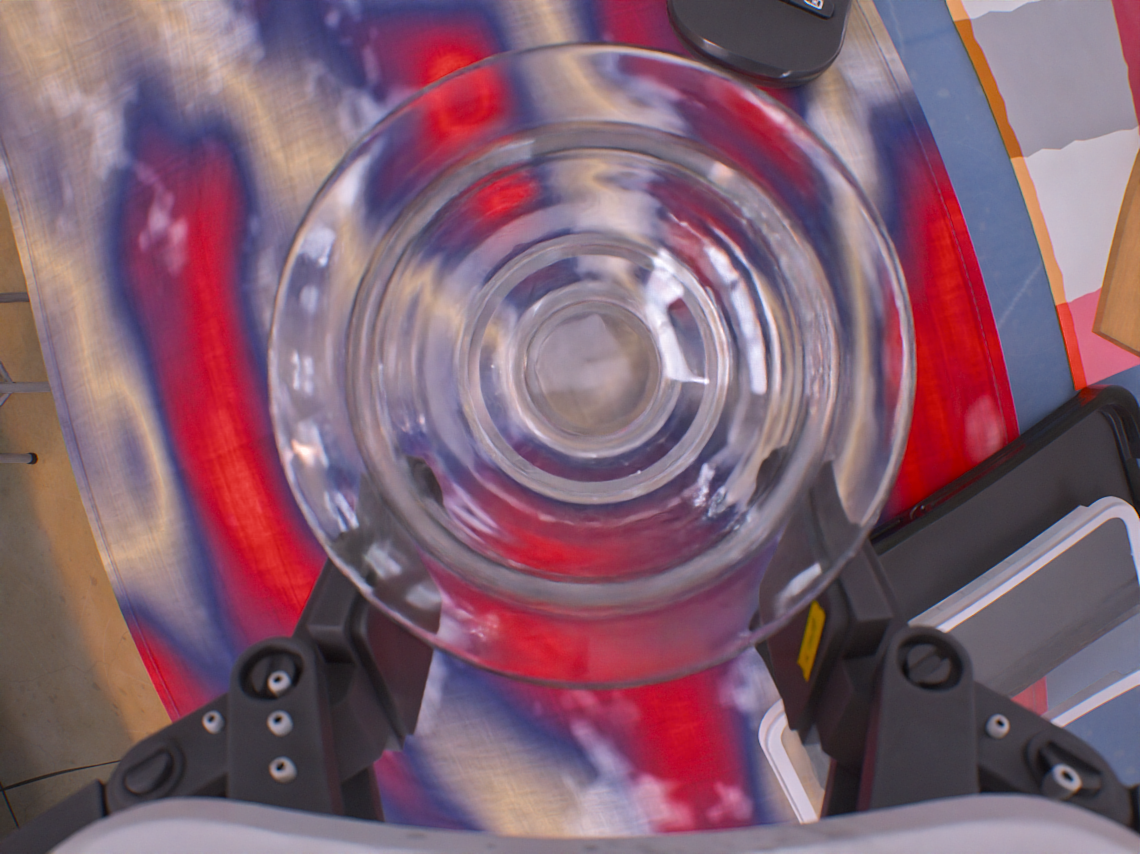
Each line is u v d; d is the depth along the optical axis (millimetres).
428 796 183
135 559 180
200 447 175
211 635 181
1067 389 165
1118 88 154
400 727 85
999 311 164
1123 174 157
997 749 56
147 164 168
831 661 74
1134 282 156
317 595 85
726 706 176
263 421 174
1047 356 164
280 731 59
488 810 182
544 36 161
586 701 177
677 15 140
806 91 159
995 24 154
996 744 57
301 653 70
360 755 75
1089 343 162
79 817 54
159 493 177
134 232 170
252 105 165
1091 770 51
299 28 163
